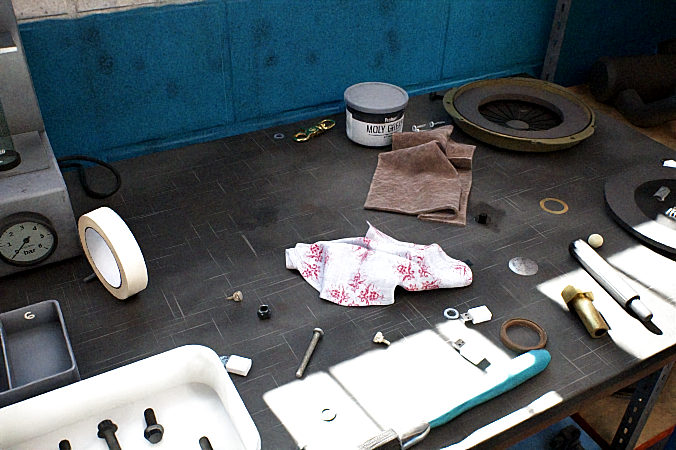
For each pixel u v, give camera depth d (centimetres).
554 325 76.9
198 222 91.8
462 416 65.8
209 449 60.1
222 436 62.6
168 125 109.5
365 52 121.1
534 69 145.6
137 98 104.4
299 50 114.1
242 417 60.3
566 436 142.2
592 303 76.6
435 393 68.1
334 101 124.0
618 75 135.6
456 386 69.0
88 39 96.0
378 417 65.4
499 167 106.6
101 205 94.6
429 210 93.3
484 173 104.9
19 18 89.9
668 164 107.2
